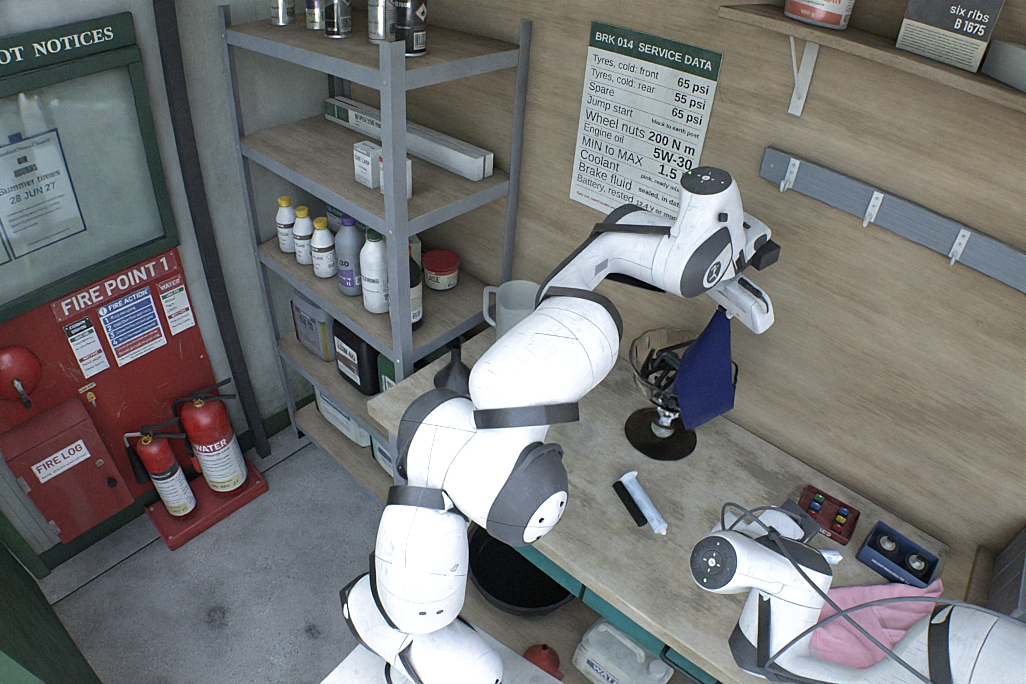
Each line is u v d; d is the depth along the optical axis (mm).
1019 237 839
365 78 1148
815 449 1288
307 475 2282
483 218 1701
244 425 2280
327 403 2282
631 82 1210
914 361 1053
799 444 1313
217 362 2052
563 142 1401
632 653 1487
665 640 1004
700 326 1367
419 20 1166
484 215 1693
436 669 736
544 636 1690
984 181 845
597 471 1273
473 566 1837
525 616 1739
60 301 1485
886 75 882
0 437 1462
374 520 2150
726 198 782
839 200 1016
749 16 814
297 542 2042
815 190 1039
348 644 1765
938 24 713
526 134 1465
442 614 686
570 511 1188
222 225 1833
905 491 1168
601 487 1240
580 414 1404
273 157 1561
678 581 1072
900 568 1040
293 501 2179
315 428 2322
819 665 632
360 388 1953
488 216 1684
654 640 1122
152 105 1476
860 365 1136
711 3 1026
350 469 2180
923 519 1160
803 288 1156
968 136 834
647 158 1267
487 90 1484
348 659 1074
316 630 1789
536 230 1584
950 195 892
